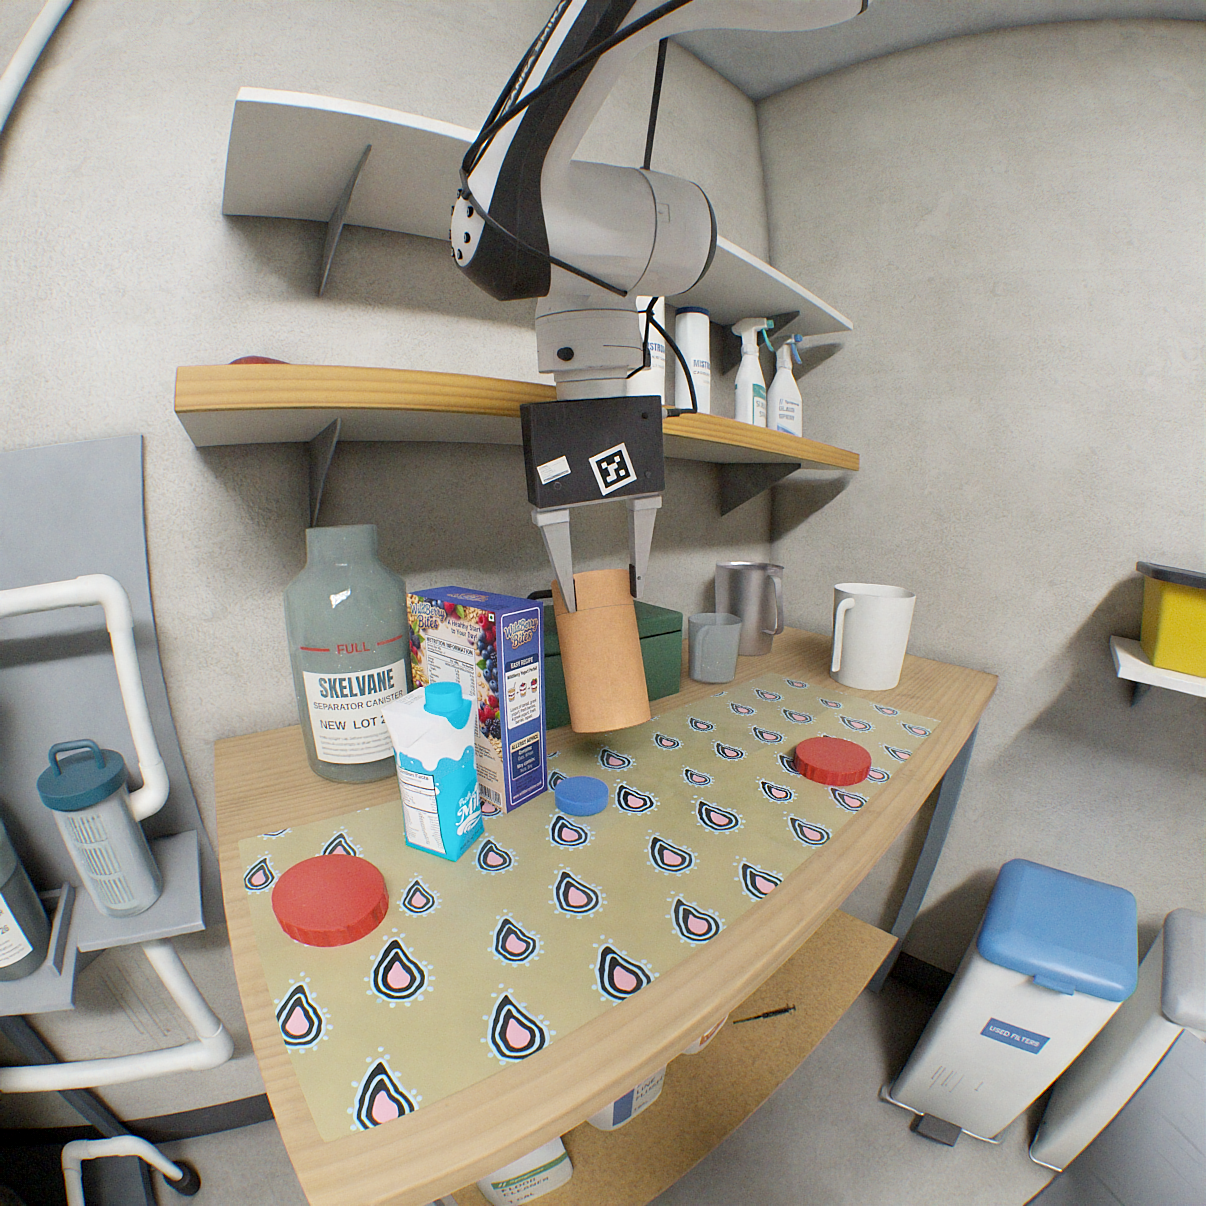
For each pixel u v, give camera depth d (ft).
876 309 3.160
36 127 0.597
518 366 2.535
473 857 1.348
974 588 2.982
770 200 3.575
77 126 0.753
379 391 1.354
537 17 1.945
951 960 3.097
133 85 0.837
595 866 1.338
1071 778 2.469
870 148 2.759
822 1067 2.742
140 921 1.163
